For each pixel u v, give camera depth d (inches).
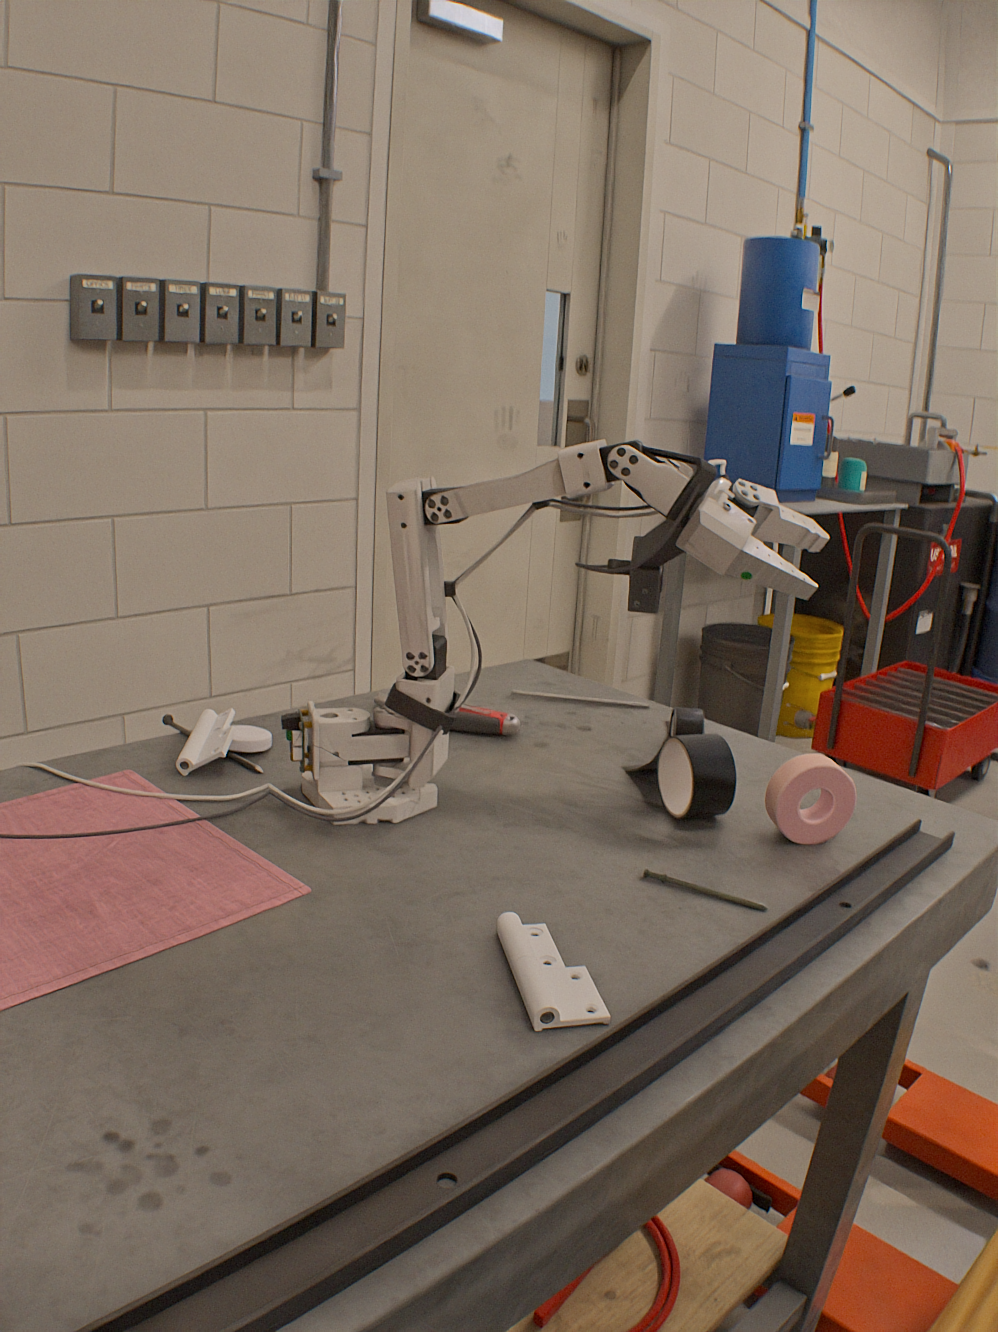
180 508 74.98
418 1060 19.00
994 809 107.03
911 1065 58.66
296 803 29.25
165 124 65.34
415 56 83.04
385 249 81.09
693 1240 39.55
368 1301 13.31
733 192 112.32
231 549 79.10
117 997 20.07
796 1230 37.27
